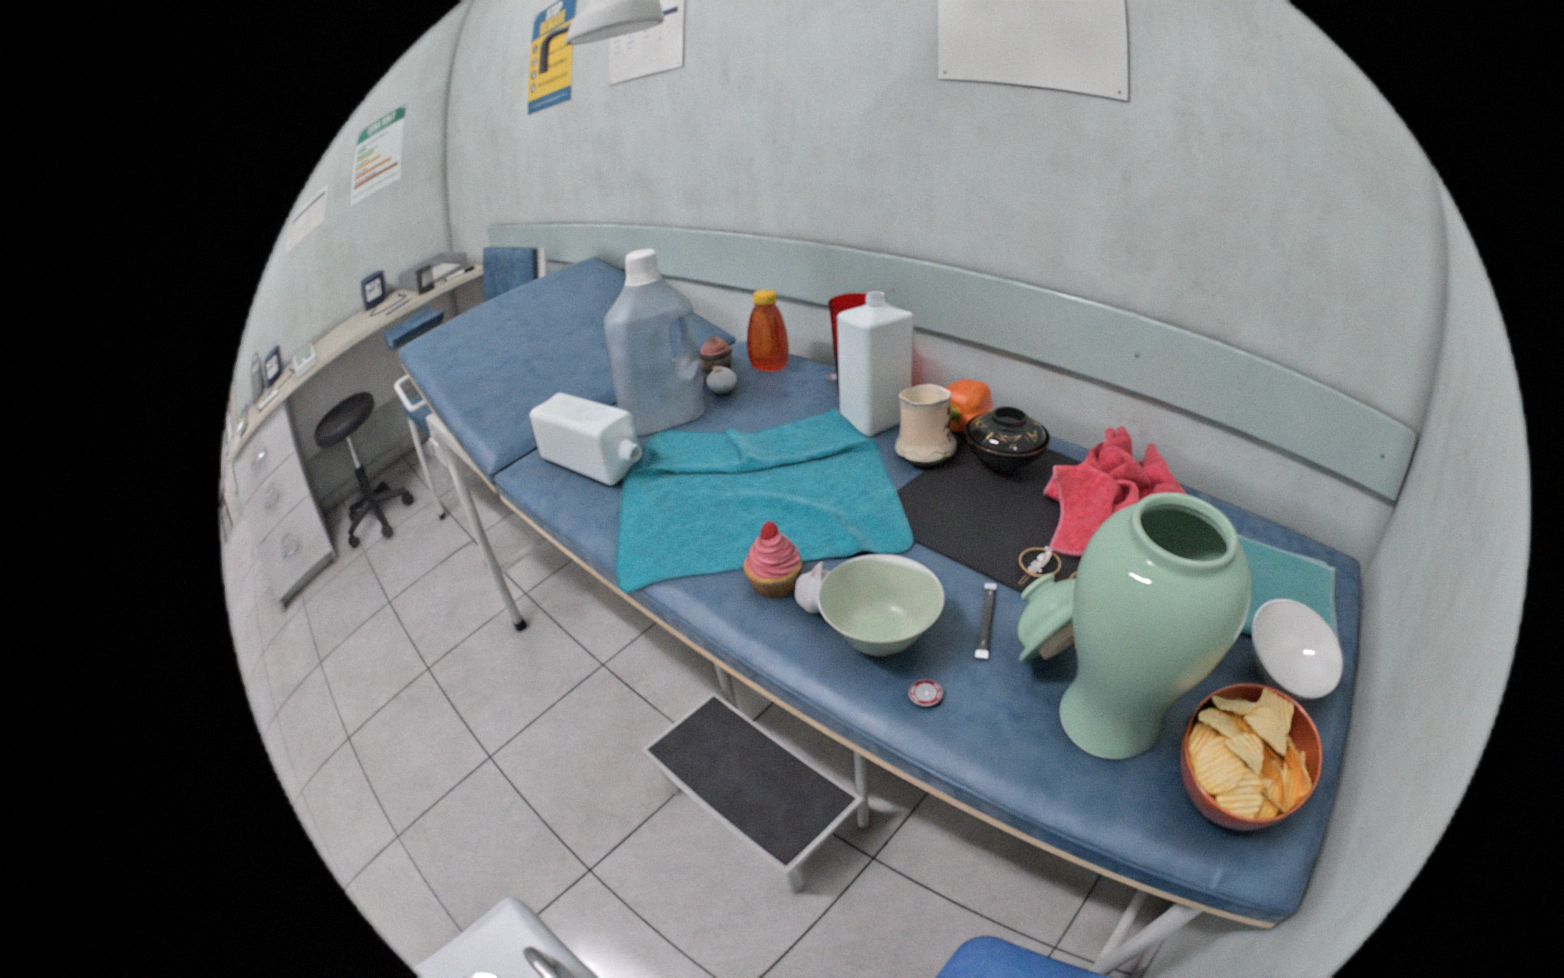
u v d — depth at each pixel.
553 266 1.703
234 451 1.029
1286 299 0.704
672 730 1.175
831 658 0.659
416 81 1.421
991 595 0.721
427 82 1.498
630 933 0.949
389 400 2.137
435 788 1.131
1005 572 0.754
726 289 1.327
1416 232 0.488
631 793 1.222
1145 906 0.989
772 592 0.720
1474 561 0.343
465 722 1.310
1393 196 0.489
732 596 0.728
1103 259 0.849
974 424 0.900
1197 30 0.545
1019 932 0.982
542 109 1.373
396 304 1.765
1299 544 0.788
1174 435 0.921
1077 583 0.498
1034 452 0.862
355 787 1.040
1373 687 0.558
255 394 1.295
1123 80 0.667
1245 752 0.449
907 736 0.585
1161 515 0.528
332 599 1.589
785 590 0.723
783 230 1.158
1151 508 0.487
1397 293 0.570
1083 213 0.828
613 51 1.120
